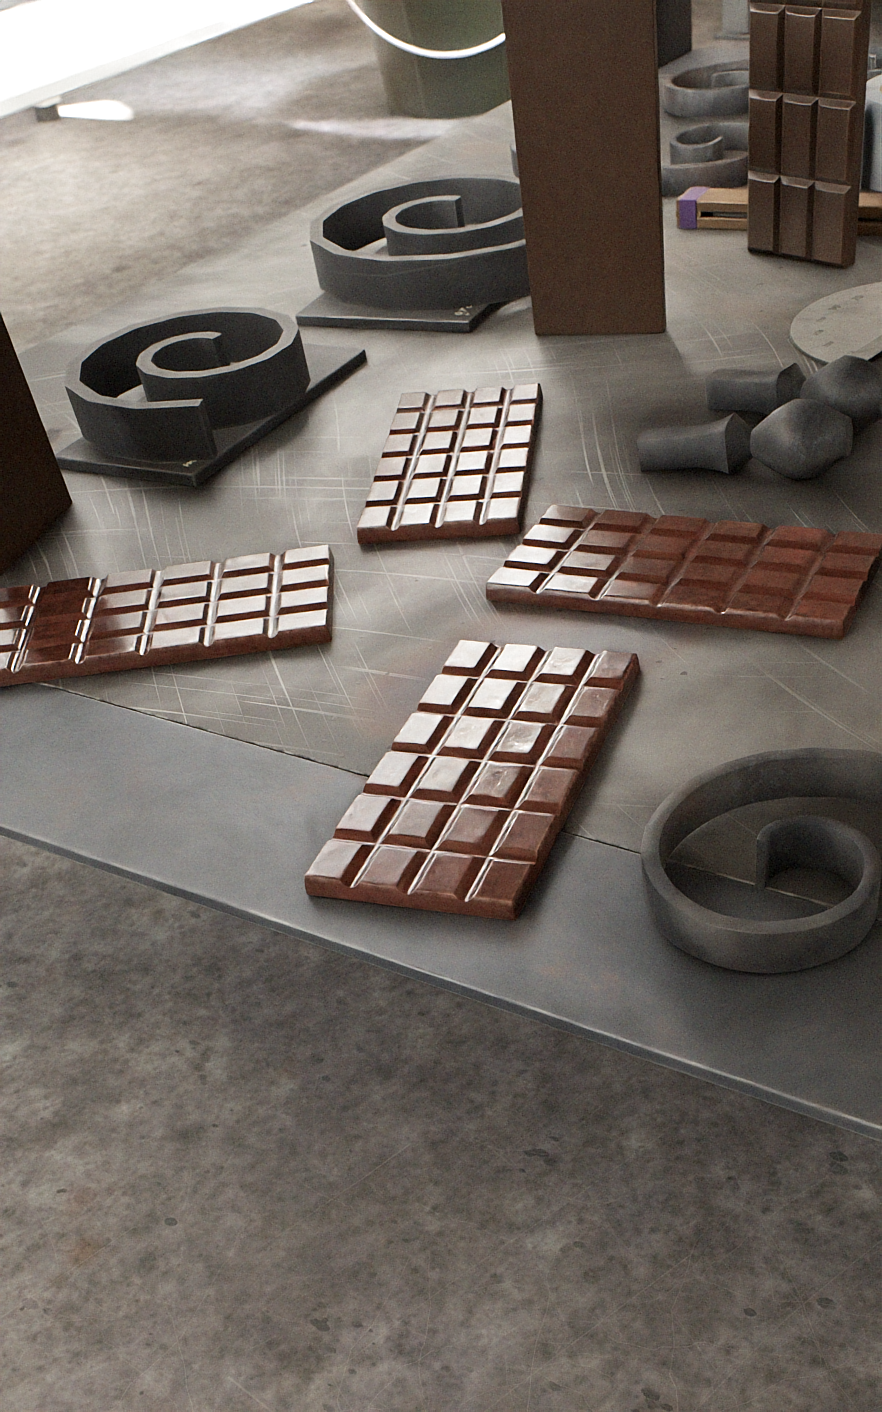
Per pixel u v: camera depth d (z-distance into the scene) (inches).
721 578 21.16
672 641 20.63
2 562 23.93
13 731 20.55
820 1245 23.15
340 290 30.87
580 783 18.23
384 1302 23.15
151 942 29.98
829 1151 24.48
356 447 26.31
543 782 18.00
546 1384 21.83
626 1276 23.07
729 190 32.87
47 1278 24.10
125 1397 22.35
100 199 69.22
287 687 20.71
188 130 76.95
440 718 19.23
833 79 27.90
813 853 16.57
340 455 26.13
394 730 19.68
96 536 24.72
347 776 19.01
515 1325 22.62
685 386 26.88
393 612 21.95
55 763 19.87
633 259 27.82
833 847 16.36
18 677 21.35
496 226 30.66
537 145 26.60
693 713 19.31
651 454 24.24
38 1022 28.57
